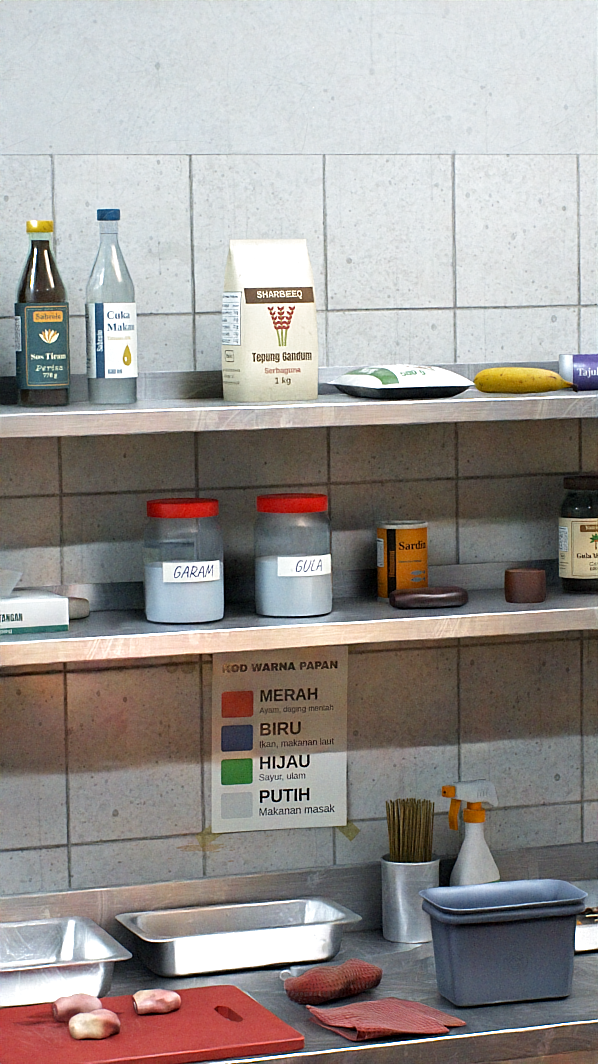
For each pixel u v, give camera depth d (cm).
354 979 371.8
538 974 367.4
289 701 405.6
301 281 384.6
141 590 396.2
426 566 400.5
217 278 396.9
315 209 400.9
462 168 407.9
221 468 399.5
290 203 399.6
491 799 409.1
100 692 396.3
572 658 420.3
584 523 403.8
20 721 392.7
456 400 380.0
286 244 386.1
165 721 399.8
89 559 394.1
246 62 395.7
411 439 408.8
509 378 391.3
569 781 421.9
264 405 371.7
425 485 410.2
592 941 392.8
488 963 365.2
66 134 387.9
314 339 385.4
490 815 418.0
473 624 383.5
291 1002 370.2
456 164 407.5
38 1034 350.5
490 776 417.5
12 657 362.3
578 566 404.6
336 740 408.5
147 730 399.1
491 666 416.1
